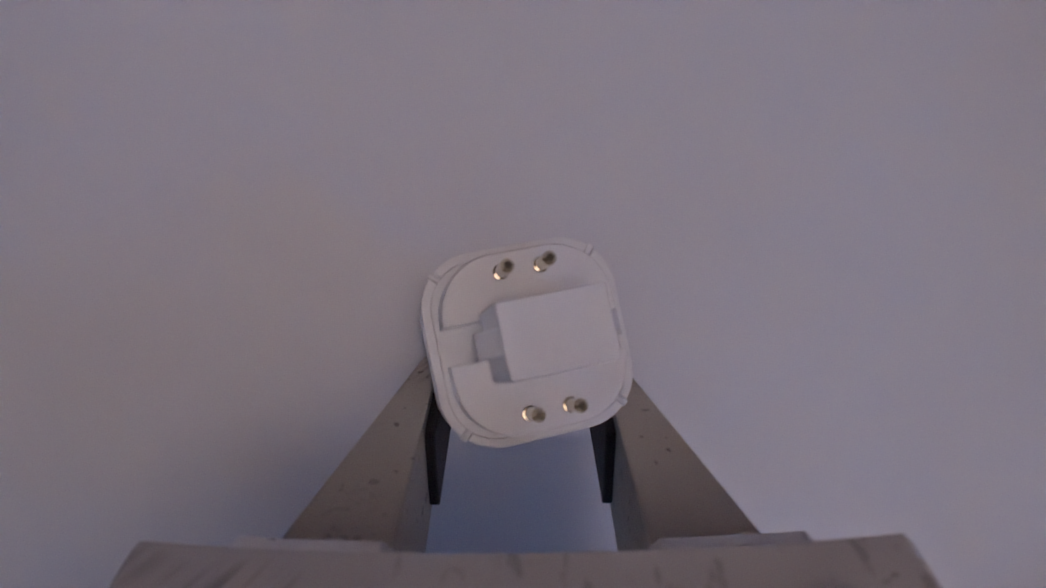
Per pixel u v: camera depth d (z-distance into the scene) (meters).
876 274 0.234
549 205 0.216
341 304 0.202
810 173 0.234
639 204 0.221
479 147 0.214
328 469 0.197
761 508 0.218
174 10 0.202
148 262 0.194
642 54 0.227
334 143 0.207
